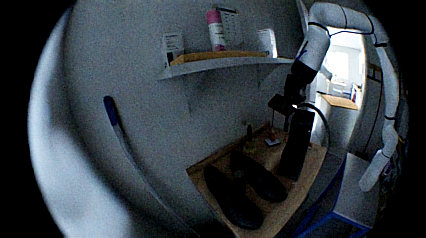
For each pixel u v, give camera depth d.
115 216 0.219
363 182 0.211
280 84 0.831
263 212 0.337
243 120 0.686
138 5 0.206
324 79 3.969
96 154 0.280
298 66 0.246
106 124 0.293
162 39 0.274
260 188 0.401
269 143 0.662
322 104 1.703
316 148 0.546
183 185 0.571
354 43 1.425
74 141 0.176
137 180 0.412
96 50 0.190
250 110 0.697
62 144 0.110
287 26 0.712
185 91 0.437
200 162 0.574
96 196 0.186
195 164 0.565
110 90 0.275
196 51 0.411
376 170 0.142
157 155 0.446
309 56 0.207
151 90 0.365
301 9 0.482
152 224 0.454
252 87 0.651
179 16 0.315
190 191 0.614
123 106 0.319
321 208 0.594
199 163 0.568
